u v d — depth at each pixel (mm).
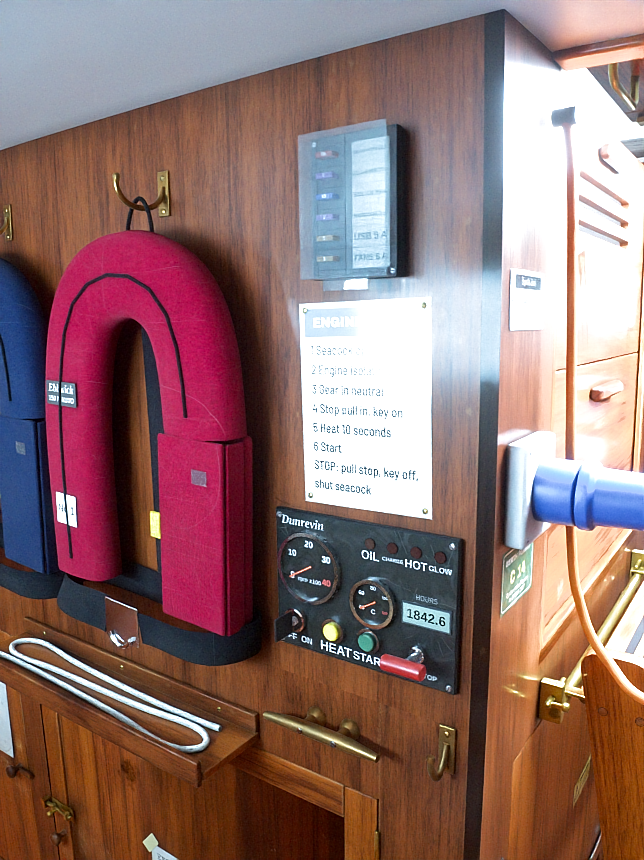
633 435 1224
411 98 612
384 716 729
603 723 795
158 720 867
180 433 737
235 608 753
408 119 617
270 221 722
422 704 699
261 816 872
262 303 744
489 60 567
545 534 766
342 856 801
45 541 933
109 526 874
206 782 926
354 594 713
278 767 834
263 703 832
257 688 834
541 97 642
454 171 600
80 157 883
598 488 609
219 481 713
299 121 684
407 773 723
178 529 760
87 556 872
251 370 766
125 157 834
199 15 545
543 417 722
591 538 1013
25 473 923
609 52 633
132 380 884
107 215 868
